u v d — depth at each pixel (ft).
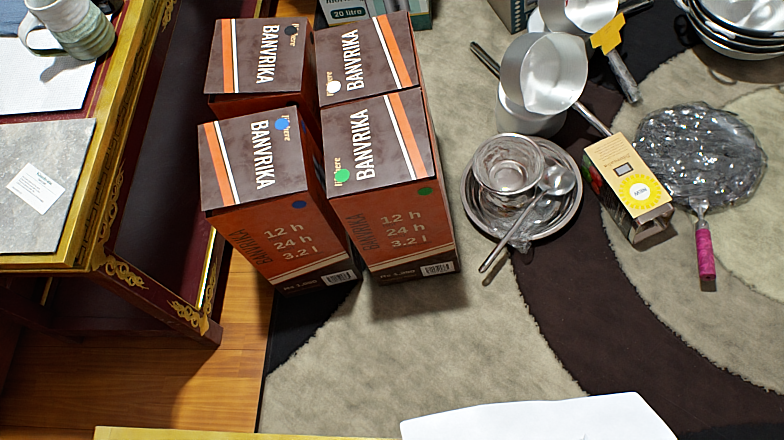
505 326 4.439
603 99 5.102
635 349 4.206
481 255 4.708
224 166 3.665
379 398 4.383
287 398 4.505
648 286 4.373
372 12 5.583
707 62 5.072
